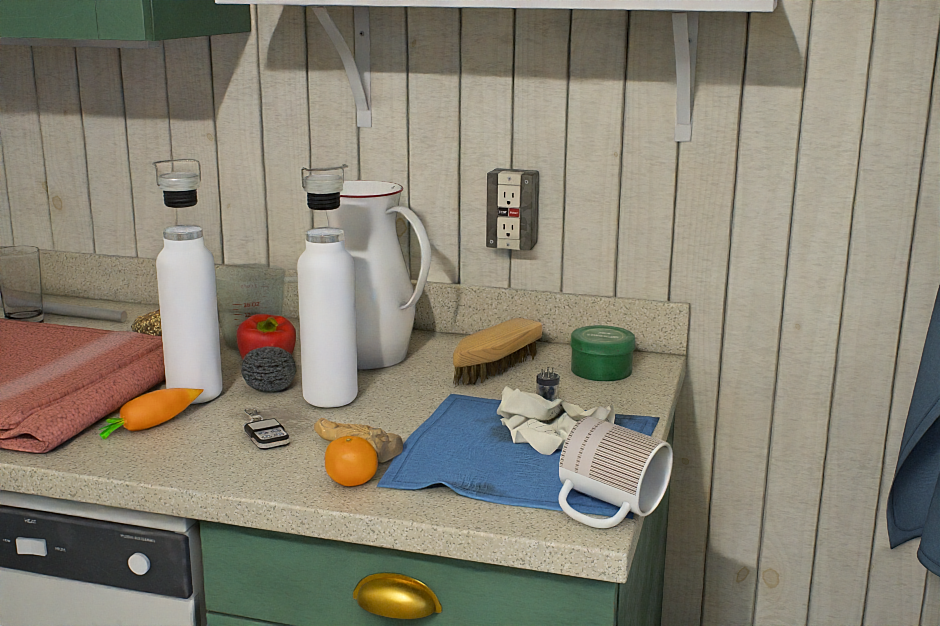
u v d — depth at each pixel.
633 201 1.620
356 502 1.182
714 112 1.552
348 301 1.402
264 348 1.501
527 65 1.605
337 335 1.403
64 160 1.868
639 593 1.376
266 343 1.542
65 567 1.328
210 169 1.797
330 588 1.229
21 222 1.928
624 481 1.123
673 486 1.733
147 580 1.299
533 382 1.536
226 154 1.781
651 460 1.189
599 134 1.606
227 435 1.352
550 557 1.105
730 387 1.662
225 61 1.735
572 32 1.574
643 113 1.580
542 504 1.176
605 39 1.564
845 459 1.644
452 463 1.276
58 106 1.841
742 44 1.516
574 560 1.099
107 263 1.882
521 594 1.163
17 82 1.849
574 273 1.677
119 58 1.789
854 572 1.692
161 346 1.569
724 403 1.671
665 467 1.180
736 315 1.627
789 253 1.583
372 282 1.537
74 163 1.864
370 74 1.671
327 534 1.171
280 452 1.305
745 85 1.532
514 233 1.632
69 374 1.460
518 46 1.601
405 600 1.181
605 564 1.090
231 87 1.745
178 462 1.276
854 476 1.648
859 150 1.517
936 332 1.478
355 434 1.295
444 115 1.661
